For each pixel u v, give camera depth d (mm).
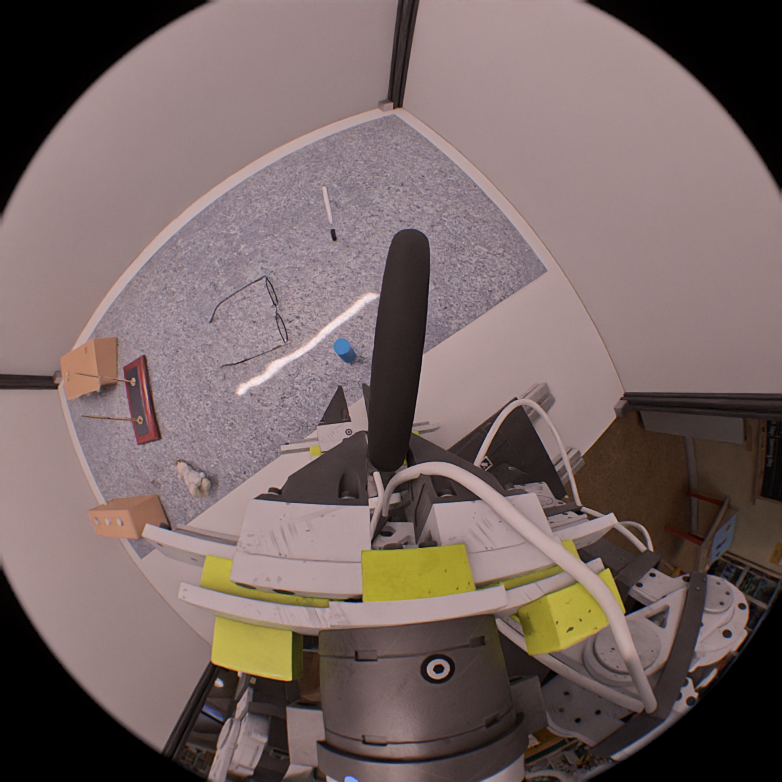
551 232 439
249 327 432
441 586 57
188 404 421
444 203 460
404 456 116
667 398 358
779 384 102
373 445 107
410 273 89
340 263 445
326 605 64
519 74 194
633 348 415
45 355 284
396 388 90
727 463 999
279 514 79
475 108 325
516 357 473
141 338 408
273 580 60
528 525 74
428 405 460
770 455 525
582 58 97
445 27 164
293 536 73
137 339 406
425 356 459
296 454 441
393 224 452
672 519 1485
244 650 53
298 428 440
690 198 141
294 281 438
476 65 225
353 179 445
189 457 421
